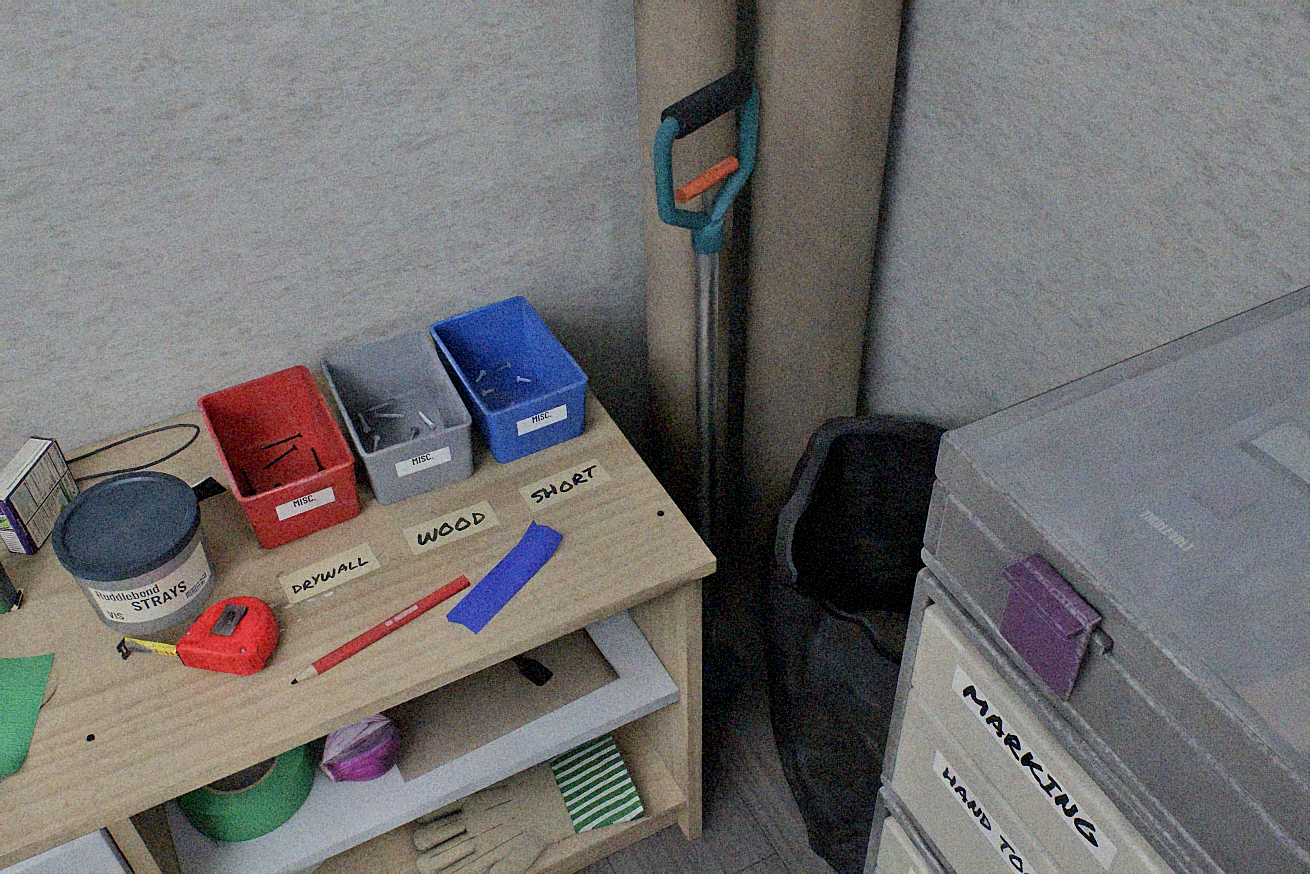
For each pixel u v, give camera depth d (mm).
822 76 1247
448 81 1225
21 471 1144
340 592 1125
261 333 1299
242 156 1172
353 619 1102
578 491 1211
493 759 1244
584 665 1324
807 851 1473
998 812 685
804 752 1303
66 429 1260
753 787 1537
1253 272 1017
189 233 1194
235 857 1172
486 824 1382
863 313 1495
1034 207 1233
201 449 1267
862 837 1315
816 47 1227
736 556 1813
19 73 1038
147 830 1066
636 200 1424
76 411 1253
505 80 1253
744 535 1778
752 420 1615
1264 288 1013
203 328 1264
